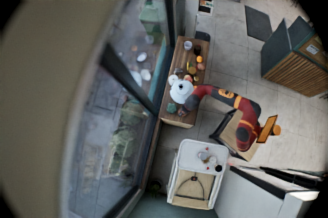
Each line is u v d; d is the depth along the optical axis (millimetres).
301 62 1263
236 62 2181
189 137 2107
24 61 139
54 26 169
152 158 1968
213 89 1033
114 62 506
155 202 1674
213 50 2249
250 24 2244
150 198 1764
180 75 1478
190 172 1545
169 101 1453
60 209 248
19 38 117
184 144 1387
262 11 2270
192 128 2120
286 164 1843
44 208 202
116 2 302
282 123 1954
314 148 1773
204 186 1504
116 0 299
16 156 147
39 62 166
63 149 263
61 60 211
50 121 218
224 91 985
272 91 2046
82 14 217
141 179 1619
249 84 2110
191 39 1523
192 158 1360
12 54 115
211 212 1594
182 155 1375
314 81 1422
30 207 165
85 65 280
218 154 1338
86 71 283
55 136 236
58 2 153
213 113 2116
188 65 1484
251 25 2238
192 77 1462
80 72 271
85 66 281
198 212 1567
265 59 1946
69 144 273
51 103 213
